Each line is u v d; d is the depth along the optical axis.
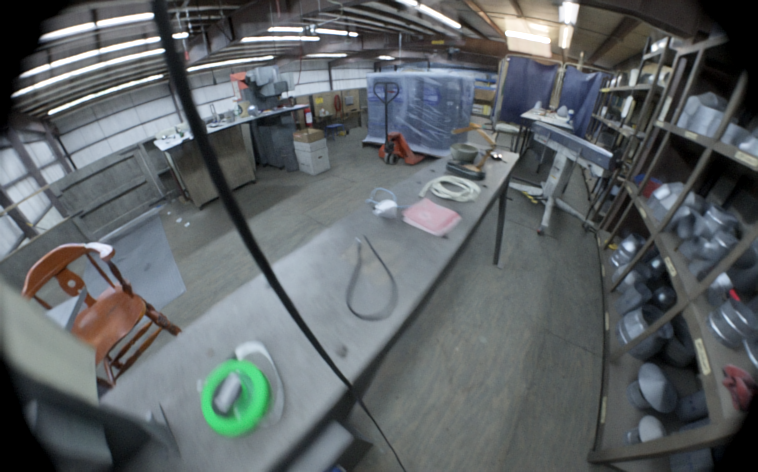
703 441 0.245
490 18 4.089
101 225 2.035
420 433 0.873
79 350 0.169
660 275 1.357
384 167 3.296
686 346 0.845
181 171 2.136
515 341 1.206
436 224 0.649
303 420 0.283
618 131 1.916
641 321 0.880
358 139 4.658
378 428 0.837
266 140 3.176
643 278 1.132
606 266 1.497
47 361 0.111
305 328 0.190
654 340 0.799
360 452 0.604
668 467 0.443
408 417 0.934
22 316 0.102
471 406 0.953
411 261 0.547
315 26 2.453
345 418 0.454
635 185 1.437
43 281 0.522
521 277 1.596
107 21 1.540
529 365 1.081
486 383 1.036
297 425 0.276
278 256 1.834
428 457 0.787
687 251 0.654
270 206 2.504
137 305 0.798
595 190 2.571
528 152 4.179
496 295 1.482
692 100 0.768
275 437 0.259
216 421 0.245
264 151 3.436
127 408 0.241
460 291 1.525
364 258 0.559
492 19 4.113
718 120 0.505
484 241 1.937
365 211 0.726
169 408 0.262
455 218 0.676
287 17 2.733
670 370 0.780
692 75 0.640
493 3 2.977
